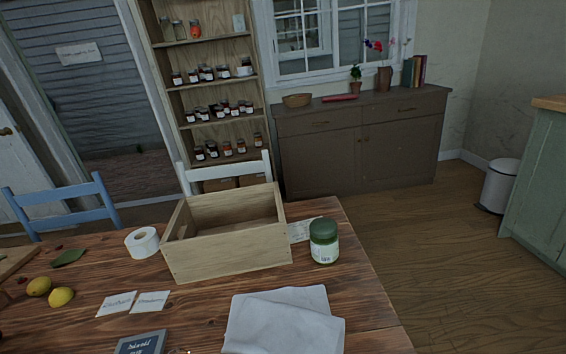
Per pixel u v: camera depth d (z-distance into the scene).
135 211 2.647
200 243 0.659
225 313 0.618
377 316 0.563
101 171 3.864
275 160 2.607
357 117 2.004
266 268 0.728
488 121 2.331
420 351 1.164
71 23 3.589
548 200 1.350
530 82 1.908
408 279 1.507
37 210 2.384
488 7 2.144
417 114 2.034
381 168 2.236
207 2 1.946
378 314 0.566
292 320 0.553
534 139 1.366
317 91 2.335
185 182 1.115
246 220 0.921
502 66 2.112
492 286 1.399
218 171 1.109
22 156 2.137
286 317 0.561
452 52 2.281
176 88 1.933
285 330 0.538
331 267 0.701
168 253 0.661
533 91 1.897
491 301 1.326
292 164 2.148
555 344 1.120
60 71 3.842
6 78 2.074
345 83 2.324
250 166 1.106
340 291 0.631
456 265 1.550
